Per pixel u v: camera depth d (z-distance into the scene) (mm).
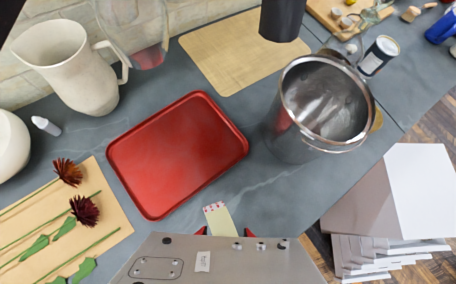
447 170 827
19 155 377
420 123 1756
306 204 476
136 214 431
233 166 491
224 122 521
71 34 373
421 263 1321
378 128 541
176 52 590
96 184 440
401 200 755
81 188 433
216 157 488
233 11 666
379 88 630
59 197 421
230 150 497
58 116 486
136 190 442
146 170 460
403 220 727
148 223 427
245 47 621
